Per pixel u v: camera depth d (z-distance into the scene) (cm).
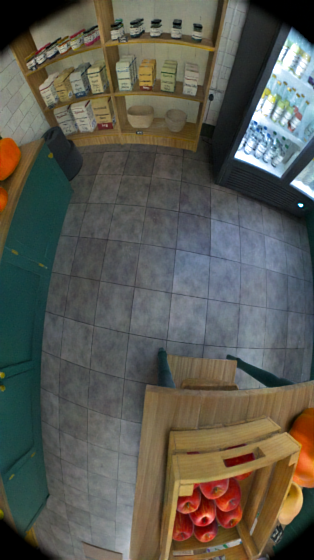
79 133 123.5
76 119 108.4
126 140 131.5
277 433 22.1
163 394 30.5
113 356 104.9
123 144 134.8
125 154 132.3
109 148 134.0
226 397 30.3
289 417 28.7
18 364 73.5
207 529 17.8
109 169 129.1
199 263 116.0
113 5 34.9
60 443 91.0
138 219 120.8
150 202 123.3
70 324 107.6
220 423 29.3
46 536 61.5
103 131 122.9
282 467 17.6
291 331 108.4
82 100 87.0
